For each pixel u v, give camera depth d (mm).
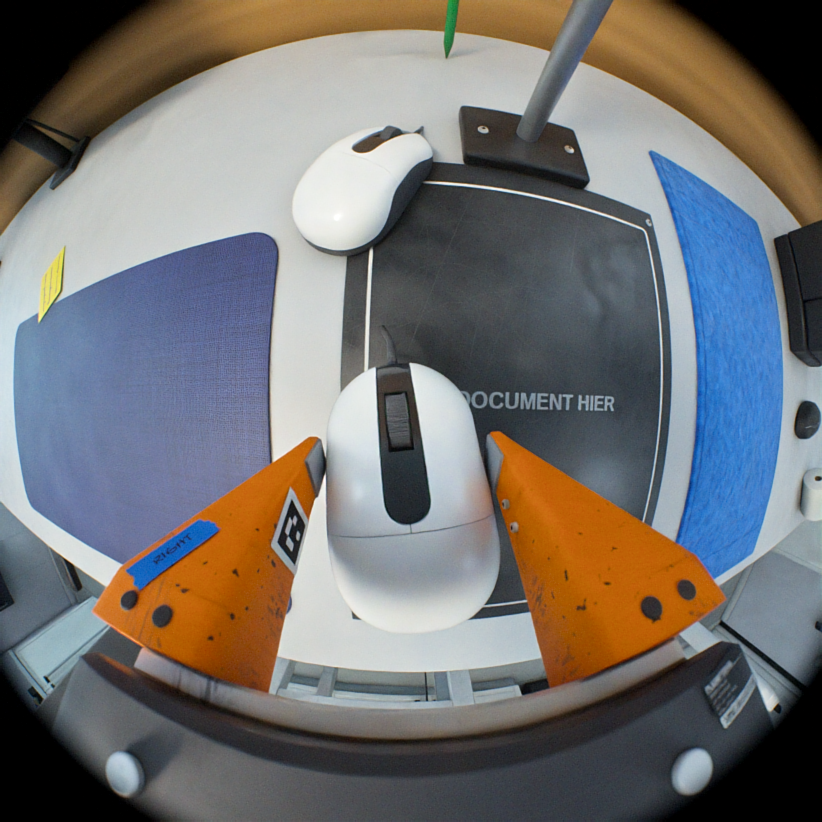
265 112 138
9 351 145
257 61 128
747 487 163
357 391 100
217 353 151
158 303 148
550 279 150
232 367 152
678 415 159
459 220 147
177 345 150
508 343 153
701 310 149
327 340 154
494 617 169
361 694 911
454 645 171
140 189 140
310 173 112
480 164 141
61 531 165
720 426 157
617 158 143
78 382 150
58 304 143
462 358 154
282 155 143
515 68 134
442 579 73
